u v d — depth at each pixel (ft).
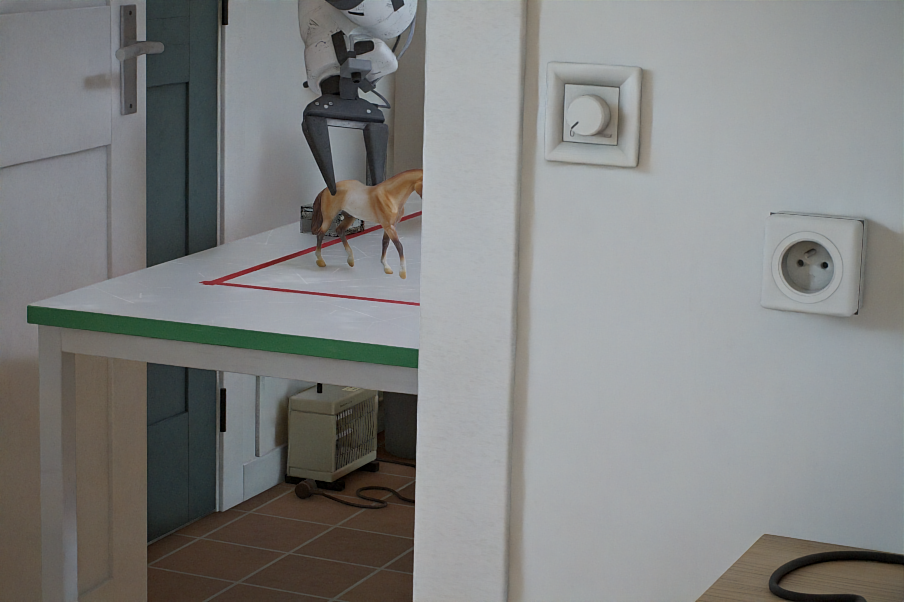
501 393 5.619
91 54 9.594
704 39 5.263
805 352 5.293
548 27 5.429
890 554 5.141
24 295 9.260
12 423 9.259
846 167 5.170
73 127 9.494
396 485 14.825
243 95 13.746
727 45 5.242
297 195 14.678
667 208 5.379
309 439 14.598
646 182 5.391
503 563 5.706
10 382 9.211
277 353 8.284
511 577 5.745
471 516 5.719
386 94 15.842
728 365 5.383
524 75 5.468
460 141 5.543
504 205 5.522
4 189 9.019
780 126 5.221
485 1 5.446
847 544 5.334
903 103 5.086
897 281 5.166
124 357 8.553
